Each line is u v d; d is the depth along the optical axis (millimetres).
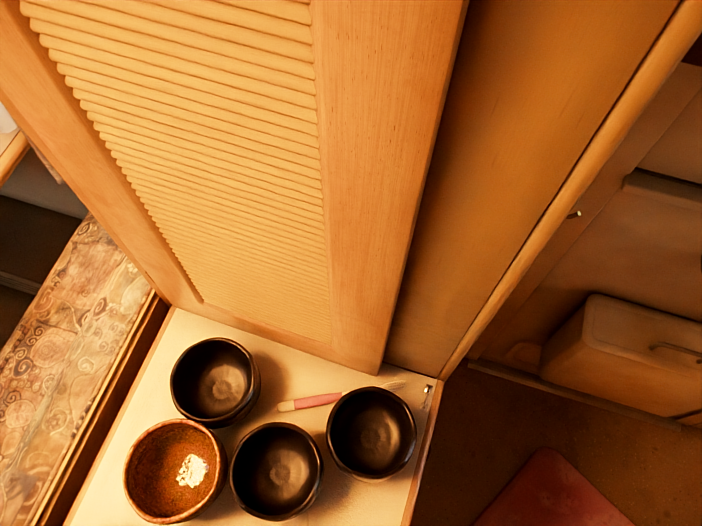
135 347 807
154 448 704
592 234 913
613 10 224
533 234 388
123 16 293
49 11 311
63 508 734
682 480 1489
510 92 280
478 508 1451
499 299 494
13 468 752
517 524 1421
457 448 1518
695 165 711
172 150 403
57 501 714
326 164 343
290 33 262
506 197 358
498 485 1477
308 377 785
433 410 769
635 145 700
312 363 794
